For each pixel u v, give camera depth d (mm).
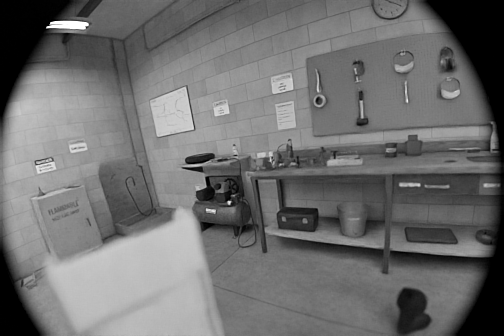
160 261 787
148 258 759
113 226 3511
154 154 3888
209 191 3047
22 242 2416
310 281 1827
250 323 1500
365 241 1871
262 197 2913
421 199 1950
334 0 1850
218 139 3031
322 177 1809
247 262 2246
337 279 1791
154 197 4171
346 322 1369
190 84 3021
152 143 3833
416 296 1129
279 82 2363
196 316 1023
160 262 787
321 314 1475
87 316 639
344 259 2035
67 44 2756
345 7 1824
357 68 1919
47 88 2635
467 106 1534
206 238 2922
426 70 1634
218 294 1844
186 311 932
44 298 1964
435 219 1923
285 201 2746
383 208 2163
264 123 2600
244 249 2503
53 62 2653
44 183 2677
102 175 3358
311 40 2072
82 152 3100
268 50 2325
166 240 795
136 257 732
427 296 1403
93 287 649
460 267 1566
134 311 789
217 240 2819
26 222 2476
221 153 3072
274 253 2331
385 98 1871
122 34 3328
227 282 1983
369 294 1561
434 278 1546
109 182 3455
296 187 2613
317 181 2457
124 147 3664
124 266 708
